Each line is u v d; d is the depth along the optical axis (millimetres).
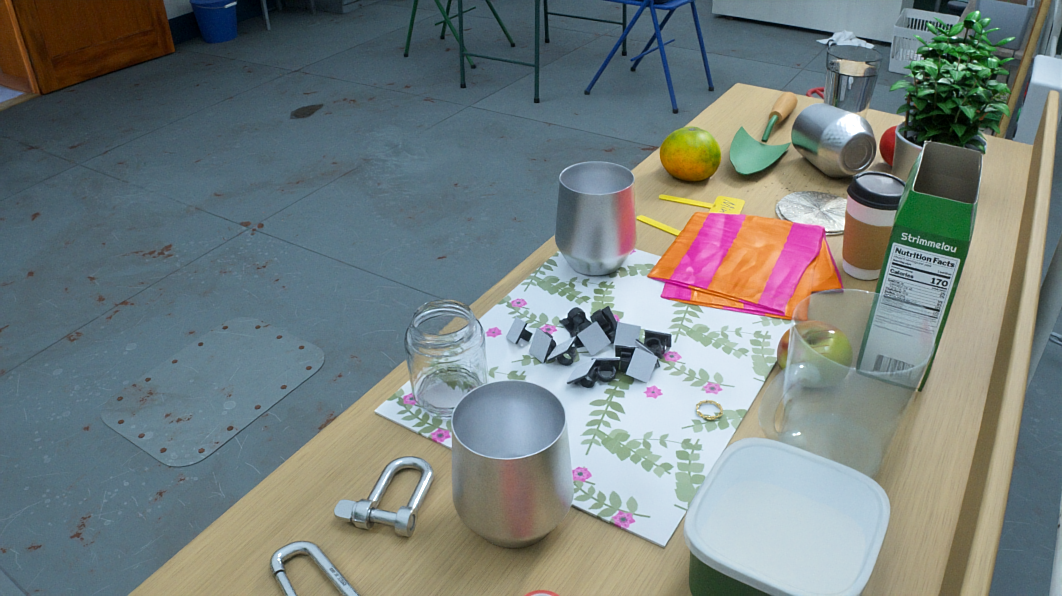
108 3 4109
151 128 3528
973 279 833
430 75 3953
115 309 2317
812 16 4388
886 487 599
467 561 557
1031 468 1691
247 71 4145
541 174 2974
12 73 4384
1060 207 2698
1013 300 711
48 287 2432
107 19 4139
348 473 630
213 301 2337
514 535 533
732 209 969
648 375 703
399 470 628
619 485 608
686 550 559
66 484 1732
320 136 3350
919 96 865
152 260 2547
